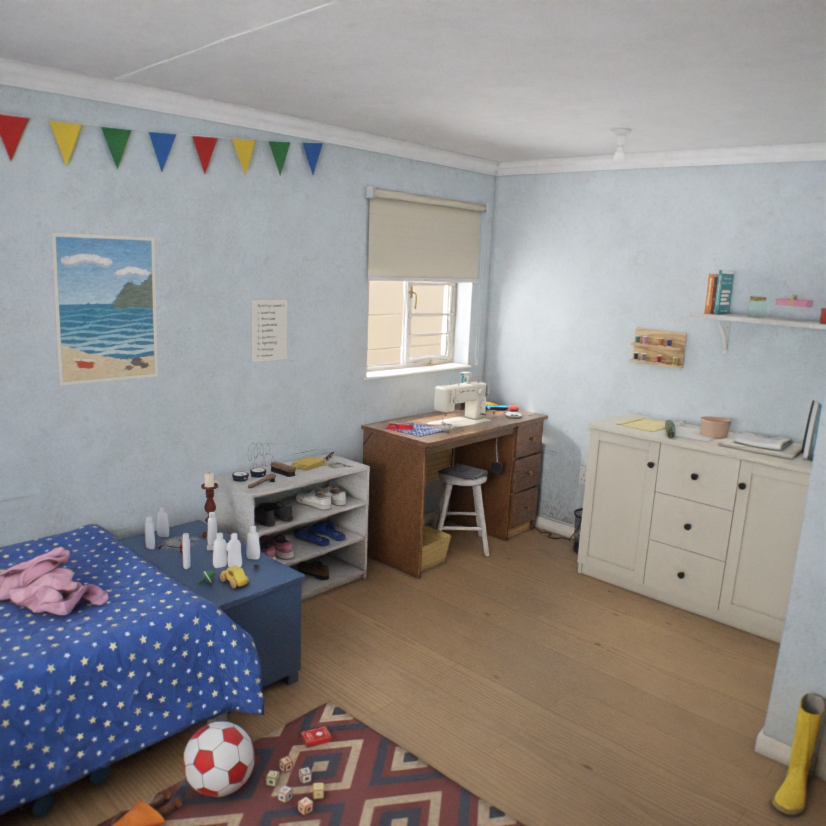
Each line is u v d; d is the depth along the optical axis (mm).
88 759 1987
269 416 3520
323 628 3210
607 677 2904
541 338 4415
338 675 2845
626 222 3934
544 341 4403
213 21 1936
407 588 3649
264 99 2903
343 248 3680
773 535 3158
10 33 2059
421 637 3170
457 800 2176
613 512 3708
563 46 2039
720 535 3320
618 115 2908
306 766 2298
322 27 1964
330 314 3694
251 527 2795
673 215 3746
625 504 3655
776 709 2399
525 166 4293
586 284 4154
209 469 3316
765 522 3176
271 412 3525
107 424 2913
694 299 3727
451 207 4220
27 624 2086
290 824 2048
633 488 3612
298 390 3626
